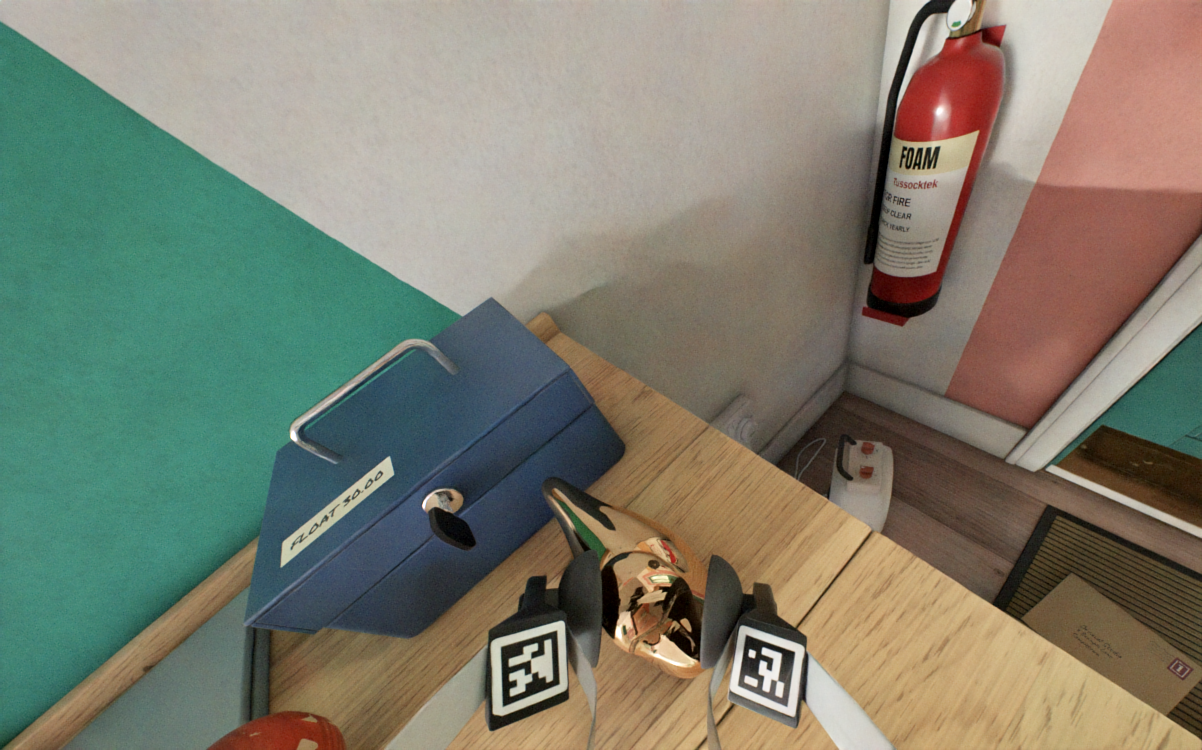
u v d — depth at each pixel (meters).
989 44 0.398
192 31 0.172
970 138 0.438
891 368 0.951
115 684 0.271
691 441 0.245
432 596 0.207
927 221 0.526
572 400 0.197
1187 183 0.403
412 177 0.260
